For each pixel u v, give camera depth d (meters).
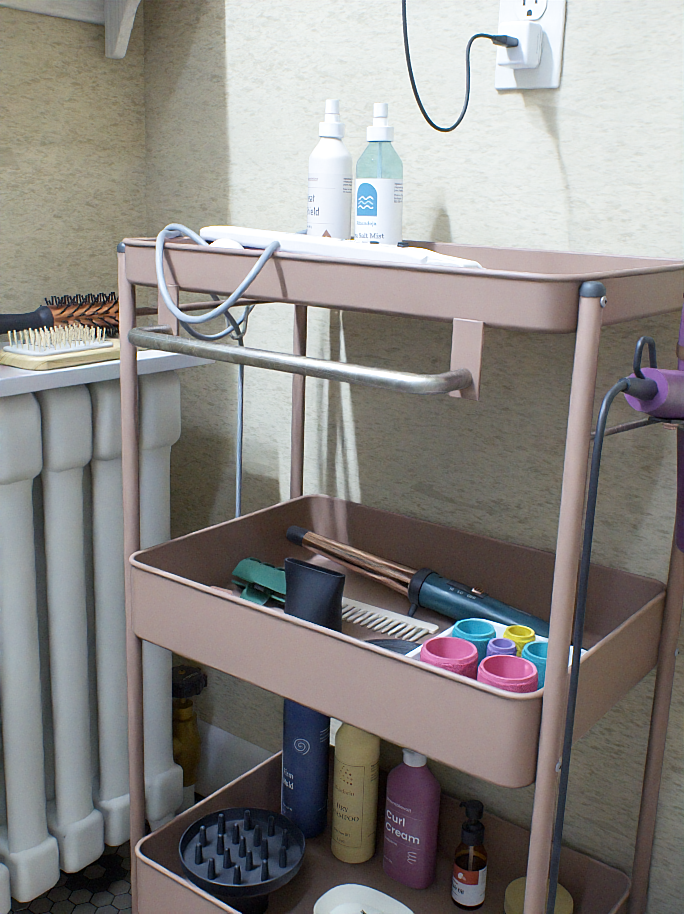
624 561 1.026
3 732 1.078
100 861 1.327
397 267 0.733
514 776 0.759
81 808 1.162
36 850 1.111
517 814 1.162
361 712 0.834
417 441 1.152
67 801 1.151
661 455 0.983
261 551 1.155
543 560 1.044
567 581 0.715
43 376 0.991
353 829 1.161
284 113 1.182
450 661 0.819
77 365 1.034
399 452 1.170
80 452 1.057
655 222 0.946
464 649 0.856
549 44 0.971
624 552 1.024
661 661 0.958
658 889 1.070
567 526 0.706
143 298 1.371
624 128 0.947
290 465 1.275
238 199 1.248
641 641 0.919
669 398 0.606
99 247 1.297
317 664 0.854
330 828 1.238
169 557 1.036
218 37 1.221
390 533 1.158
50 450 1.037
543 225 1.013
